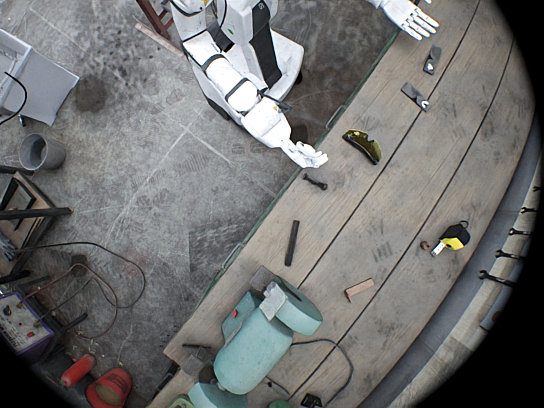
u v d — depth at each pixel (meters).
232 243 1.694
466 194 0.816
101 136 1.852
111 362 1.649
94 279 1.719
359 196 0.844
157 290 1.691
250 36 0.999
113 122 1.858
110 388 1.484
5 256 1.578
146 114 1.846
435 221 0.814
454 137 0.842
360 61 1.780
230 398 0.626
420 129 0.855
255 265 0.842
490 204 0.804
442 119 0.853
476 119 0.843
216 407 0.570
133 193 1.783
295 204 0.856
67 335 1.693
